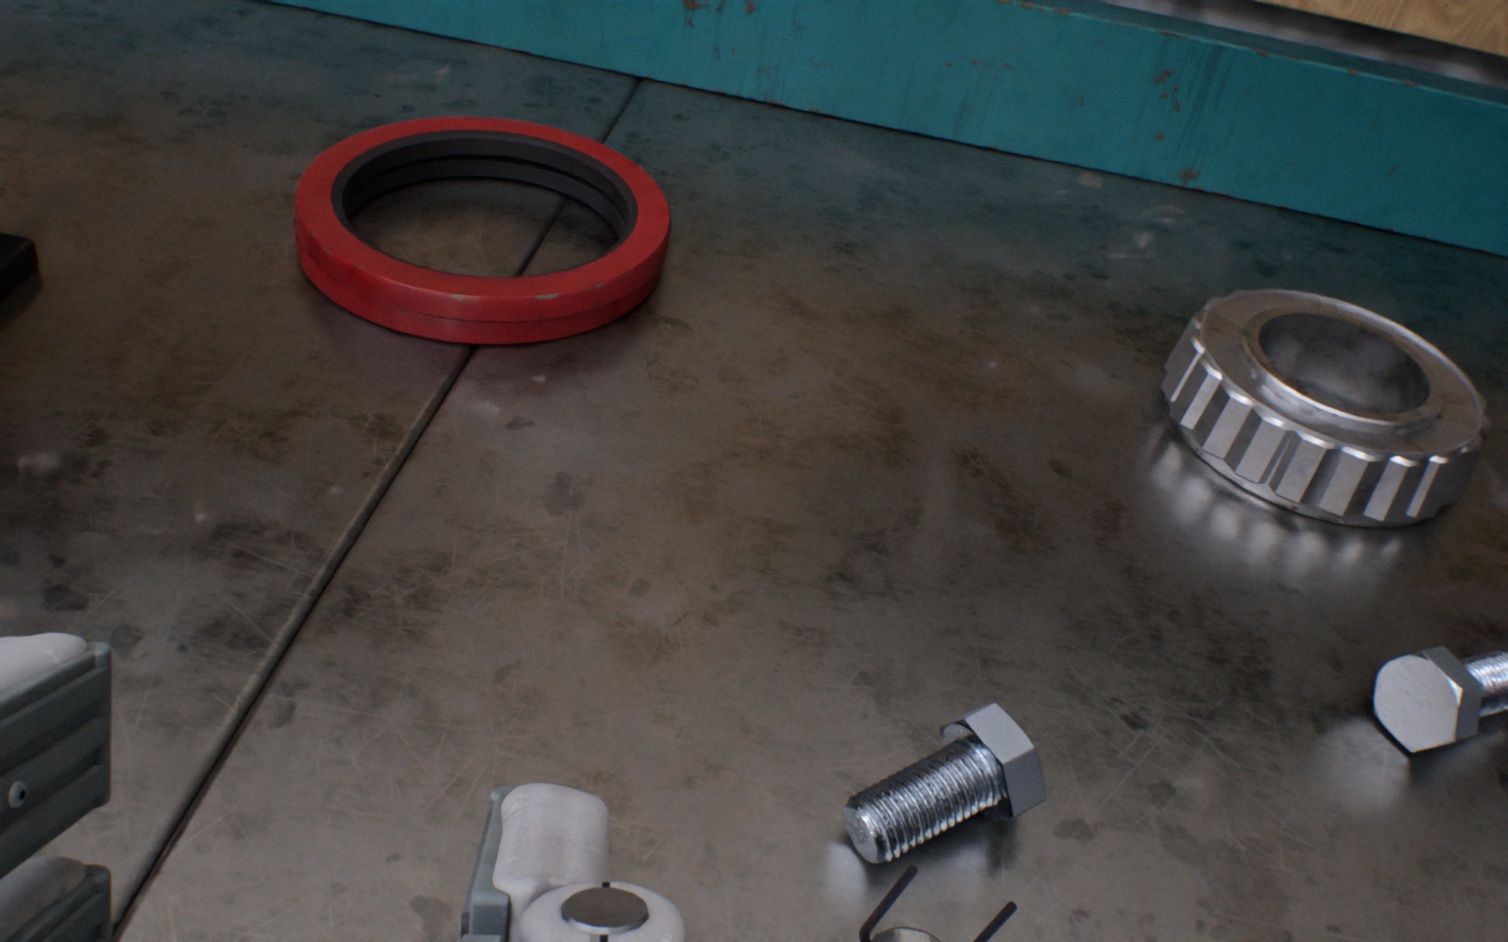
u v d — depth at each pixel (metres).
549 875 0.124
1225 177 0.692
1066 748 0.386
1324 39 0.670
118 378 0.458
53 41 0.654
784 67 0.697
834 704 0.387
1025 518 0.467
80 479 0.417
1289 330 0.542
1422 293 0.645
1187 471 0.502
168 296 0.499
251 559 0.400
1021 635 0.420
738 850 0.344
